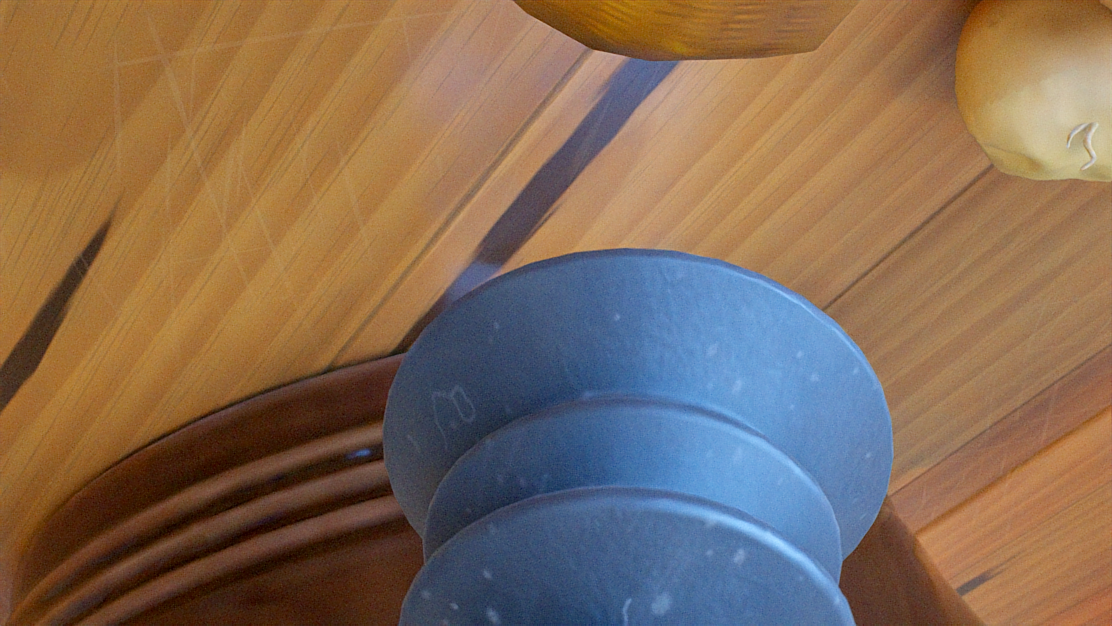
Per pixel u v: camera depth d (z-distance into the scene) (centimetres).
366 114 25.3
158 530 31.4
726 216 30.8
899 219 32.6
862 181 30.9
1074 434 46.7
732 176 29.5
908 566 33.0
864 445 8.6
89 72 22.8
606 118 27.0
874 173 30.7
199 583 30.3
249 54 23.3
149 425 32.4
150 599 30.7
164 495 31.8
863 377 8.5
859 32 26.6
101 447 32.7
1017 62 24.9
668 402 7.9
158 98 23.7
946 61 28.0
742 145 28.7
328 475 30.5
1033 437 45.9
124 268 27.3
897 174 31.0
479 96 25.6
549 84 25.7
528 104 26.1
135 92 23.4
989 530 52.7
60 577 32.8
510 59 24.9
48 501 34.2
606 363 8.2
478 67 24.9
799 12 15.4
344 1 22.9
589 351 8.2
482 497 8.0
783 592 7.5
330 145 25.7
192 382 31.3
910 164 30.7
